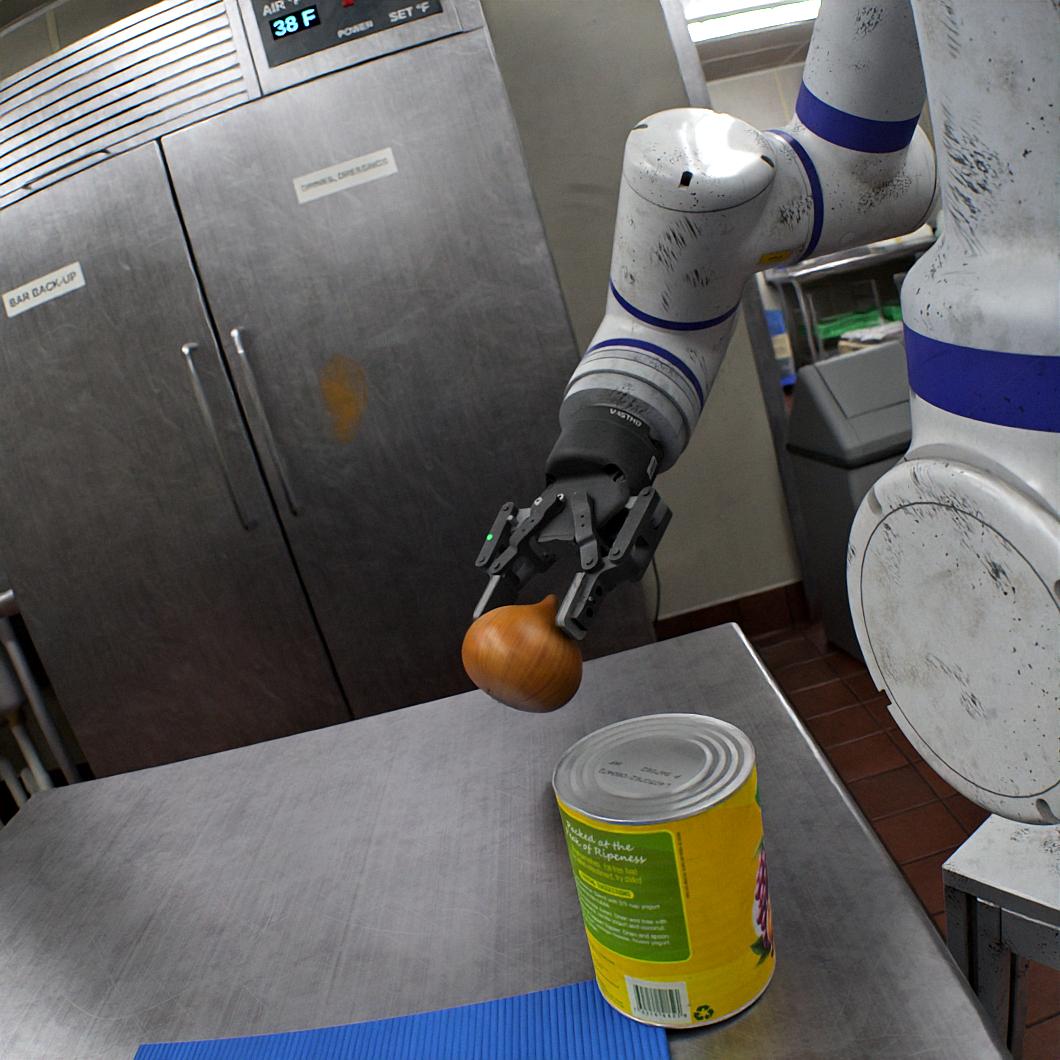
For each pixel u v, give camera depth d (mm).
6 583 2491
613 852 291
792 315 7036
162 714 1859
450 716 654
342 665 1830
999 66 235
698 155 523
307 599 1808
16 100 1552
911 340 310
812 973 318
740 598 2678
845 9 474
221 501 1739
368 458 1720
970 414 282
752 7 4599
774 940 343
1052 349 246
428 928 415
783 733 500
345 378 1680
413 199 1596
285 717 1861
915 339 305
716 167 517
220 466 1669
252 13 1527
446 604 1797
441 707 675
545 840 465
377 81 1539
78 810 655
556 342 1667
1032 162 242
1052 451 260
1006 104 240
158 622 1804
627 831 286
